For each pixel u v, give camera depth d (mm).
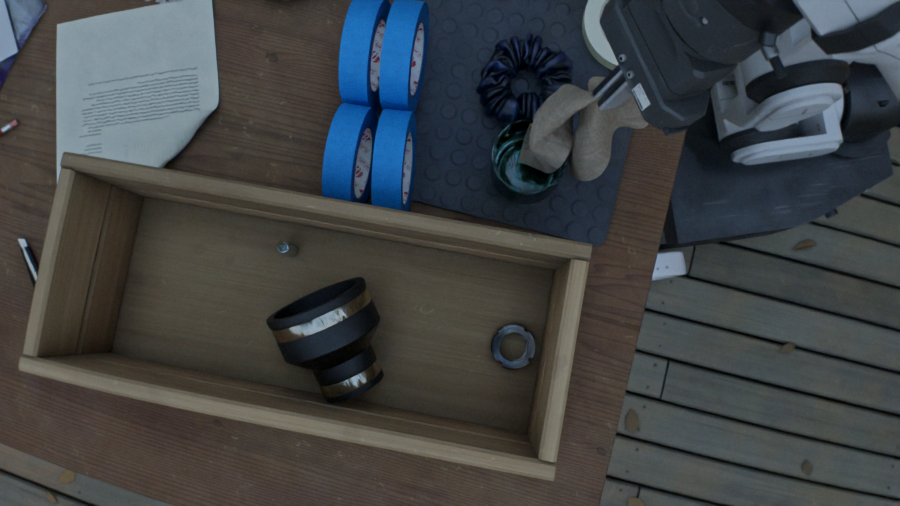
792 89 918
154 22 838
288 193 630
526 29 821
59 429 797
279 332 668
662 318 1552
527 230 802
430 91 817
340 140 696
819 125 1265
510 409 752
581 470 775
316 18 834
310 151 819
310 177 816
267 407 615
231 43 835
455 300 765
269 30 835
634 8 534
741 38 463
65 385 801
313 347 658
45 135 831
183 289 775
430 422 697
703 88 538
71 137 829
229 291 774
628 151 807
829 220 1562
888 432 1512
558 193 801
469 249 703
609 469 1525
